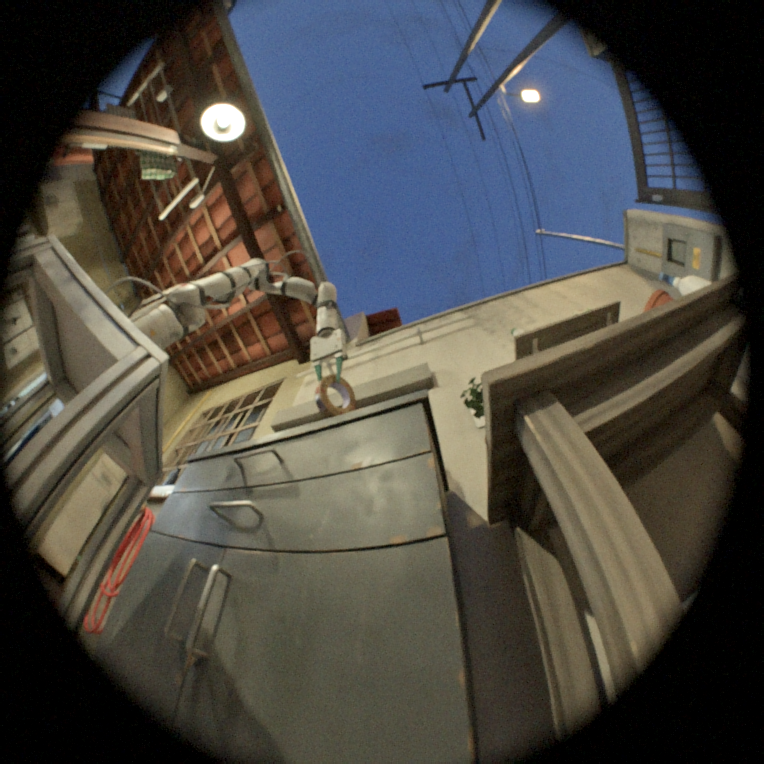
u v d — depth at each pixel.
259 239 1.591
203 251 1.720
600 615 0.094
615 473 0.336
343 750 0.078
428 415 0.473
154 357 0.213
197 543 0.340
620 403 0.219
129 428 0.226
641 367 0.232
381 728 0.094
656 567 0.072
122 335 0.190
